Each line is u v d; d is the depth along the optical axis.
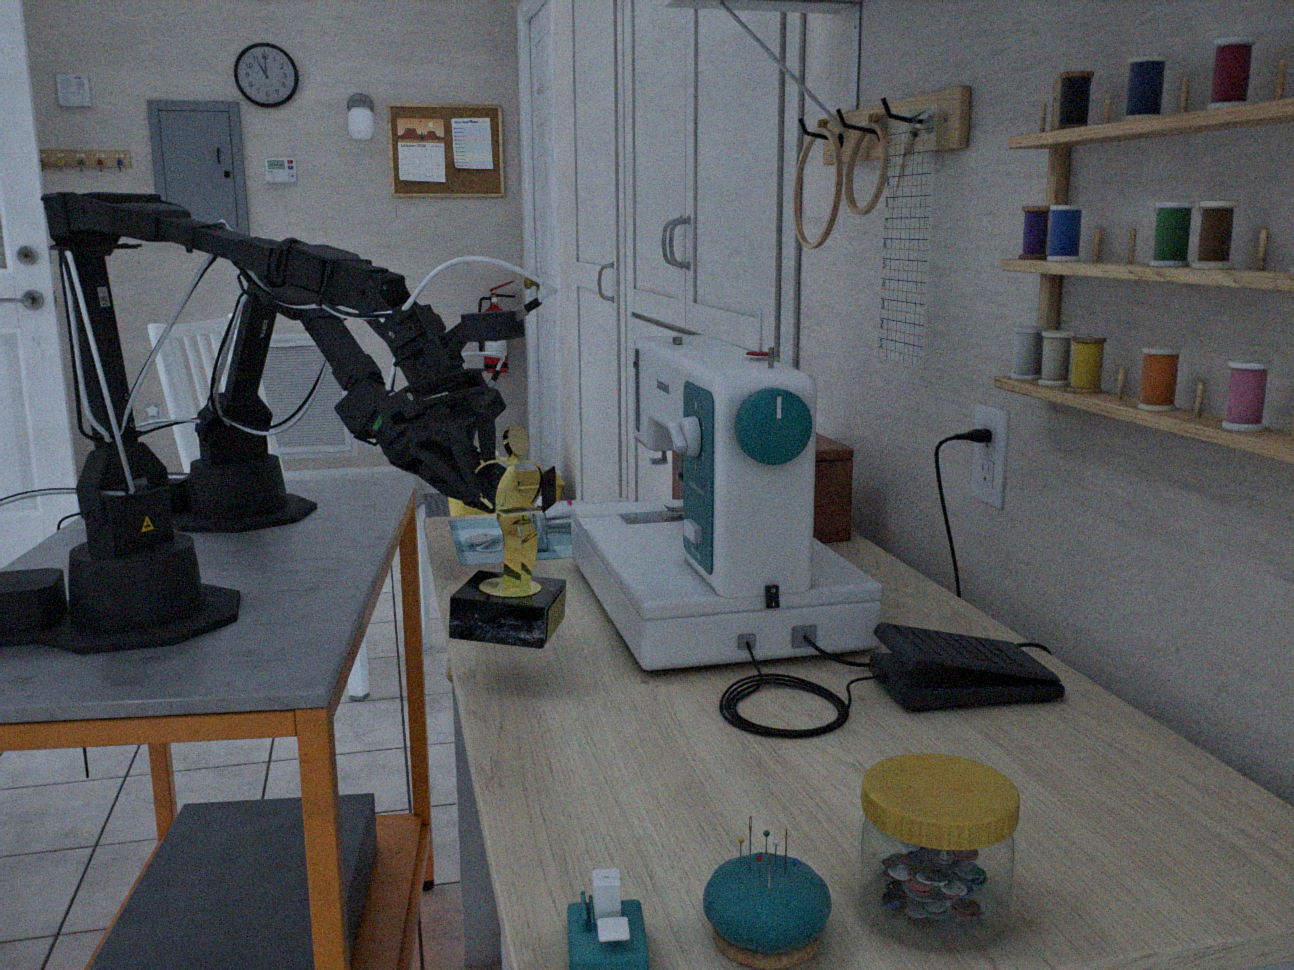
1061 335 1.122
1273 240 0.913
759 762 0.953
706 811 0.874
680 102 2.493
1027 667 1.070
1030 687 1.061
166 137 4.871
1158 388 0.983
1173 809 0.874
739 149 2.148
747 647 1.135
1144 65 0.975
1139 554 1.096
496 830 0.848
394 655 3.274
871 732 1.008
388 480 1.948
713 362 1.187
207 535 1.607
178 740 1.063
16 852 2.252
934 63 1.431
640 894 0.766
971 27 1.341
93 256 1.193
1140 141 1.062
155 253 4.994
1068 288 1.184
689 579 1.183
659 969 0.689
